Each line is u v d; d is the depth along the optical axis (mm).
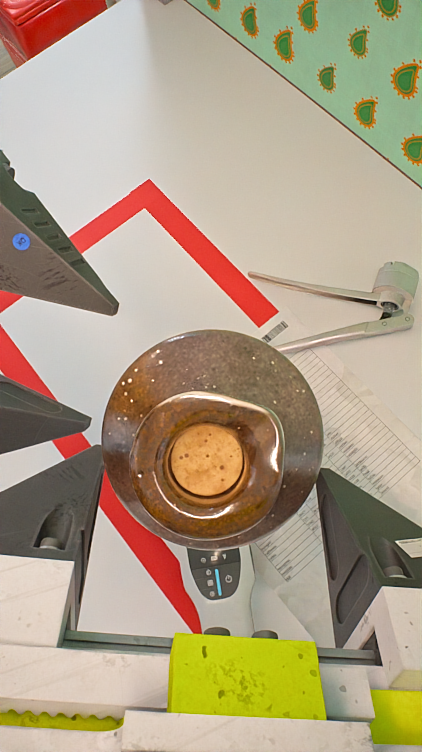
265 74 742
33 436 215
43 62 784
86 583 546
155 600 536
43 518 144
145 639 131
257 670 103
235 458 147
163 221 677
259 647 107
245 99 730
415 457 559
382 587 135
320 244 649
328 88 677
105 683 107
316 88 696
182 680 100
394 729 117
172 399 139
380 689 125
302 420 168
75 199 699
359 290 625
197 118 726
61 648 110
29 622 114
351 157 686
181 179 696
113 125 734
